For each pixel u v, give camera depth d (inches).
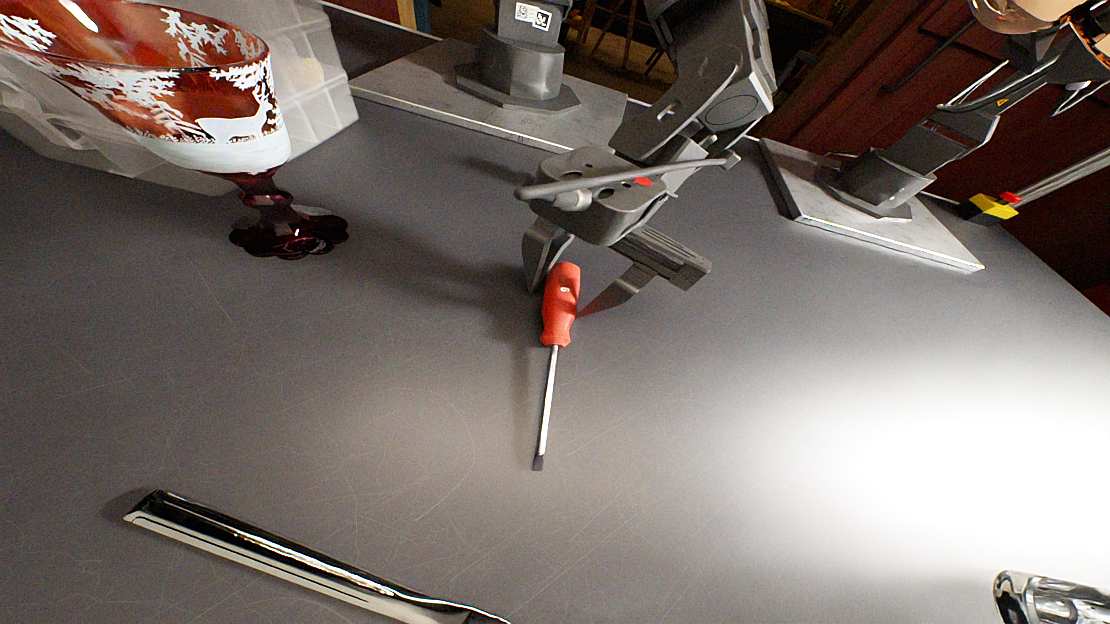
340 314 9.57
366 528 6.80
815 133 40.12
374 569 6.45
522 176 16.50
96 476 6.31
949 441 12.36
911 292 18.92
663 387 10.74
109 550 5.79
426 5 53.24
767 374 12.22
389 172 14.14
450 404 8.75
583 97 23.97
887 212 23.63
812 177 25.34
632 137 7.47
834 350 14.02
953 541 9.85
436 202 13.68
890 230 22.50
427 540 6.92
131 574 5.68
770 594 7.83
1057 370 17.49
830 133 39.90
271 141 7.52
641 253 8.64
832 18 164.22
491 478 7.92
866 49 33.57
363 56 20.58
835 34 89.93
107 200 10.02
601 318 11.93
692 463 9.38
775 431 10.74
